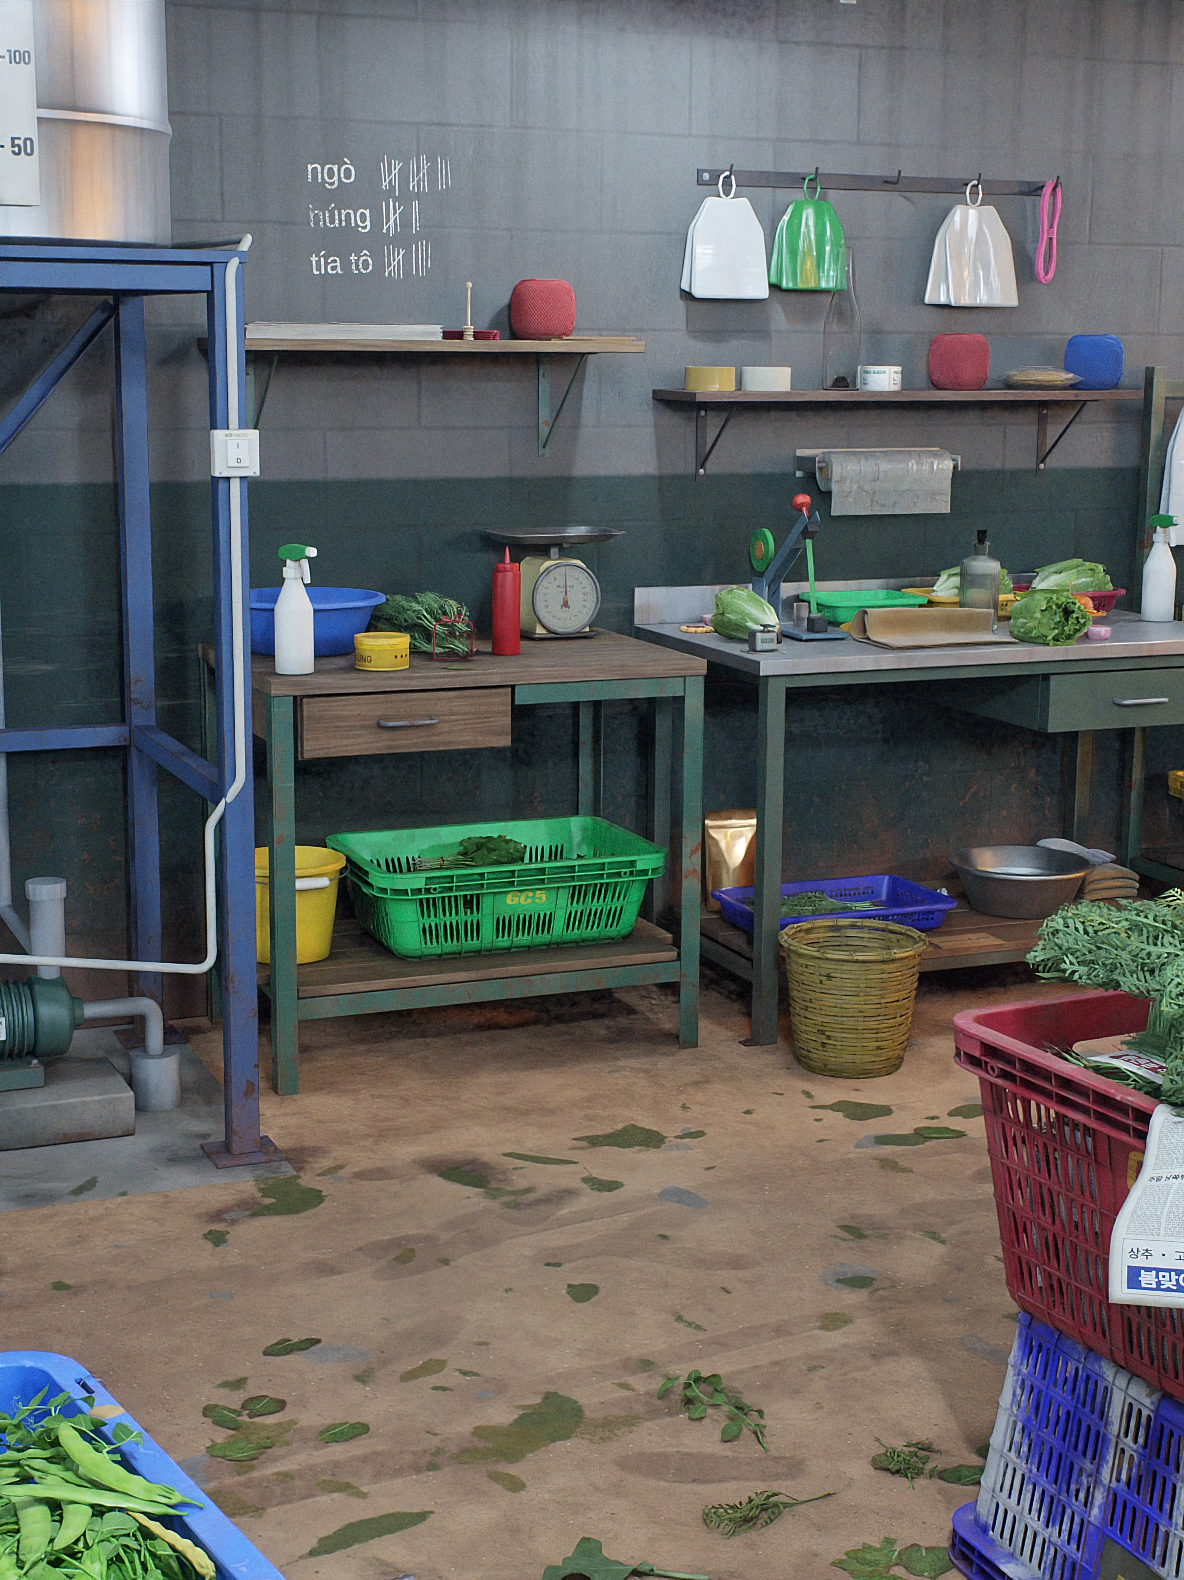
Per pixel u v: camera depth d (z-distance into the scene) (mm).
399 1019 4956
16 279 3719
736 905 4993
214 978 4926
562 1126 4297
